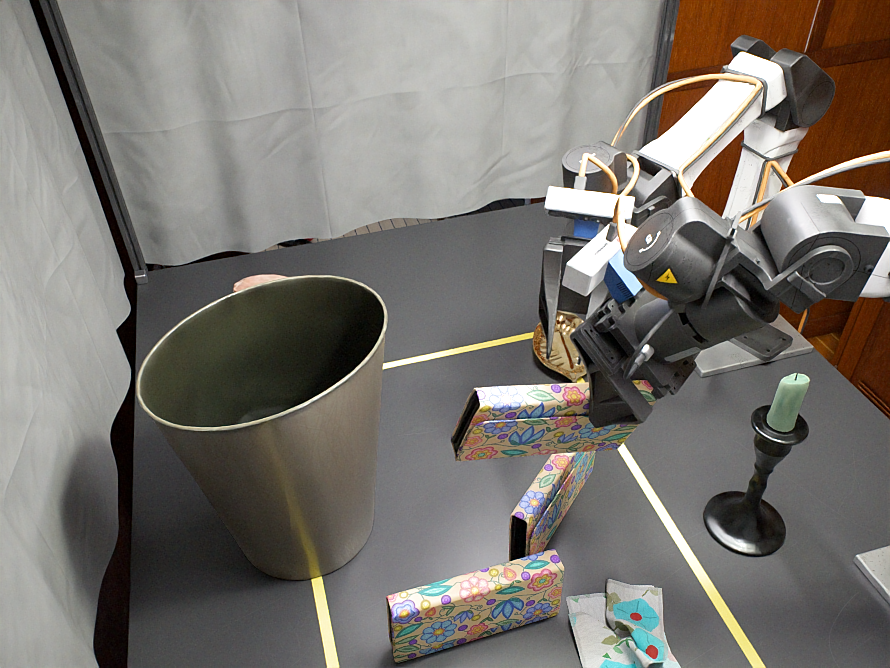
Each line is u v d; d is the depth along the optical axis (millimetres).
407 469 1040
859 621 858
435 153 1454
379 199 1502
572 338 677
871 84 1982
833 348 2491
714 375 1164
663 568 914
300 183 1422
